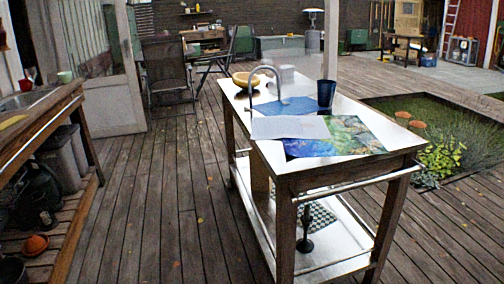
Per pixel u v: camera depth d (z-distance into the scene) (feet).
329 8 7.470
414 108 12.687
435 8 27.961
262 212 4.849
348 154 2.663
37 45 8.249
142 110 9.881
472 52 21.486
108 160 8.338
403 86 14.945
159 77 10.134
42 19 7.967
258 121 3.543
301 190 2.667
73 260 4.617
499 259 4.039
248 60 23.969
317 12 24.893
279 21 24.322
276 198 2.777
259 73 18.803
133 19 16.705
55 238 4.207
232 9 22.785
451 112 12.232
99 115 9.611
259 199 5.195
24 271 3.093
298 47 23.889
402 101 13.883
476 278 3.803
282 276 3.145
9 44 5.462
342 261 3.478
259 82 4.935
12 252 3.791
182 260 4.766
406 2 25.901
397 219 3.357
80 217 5.241
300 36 23.437
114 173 7.606
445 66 20.922
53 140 5.169
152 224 5.657
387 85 15.162
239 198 6.446
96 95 9.290
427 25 28.037
